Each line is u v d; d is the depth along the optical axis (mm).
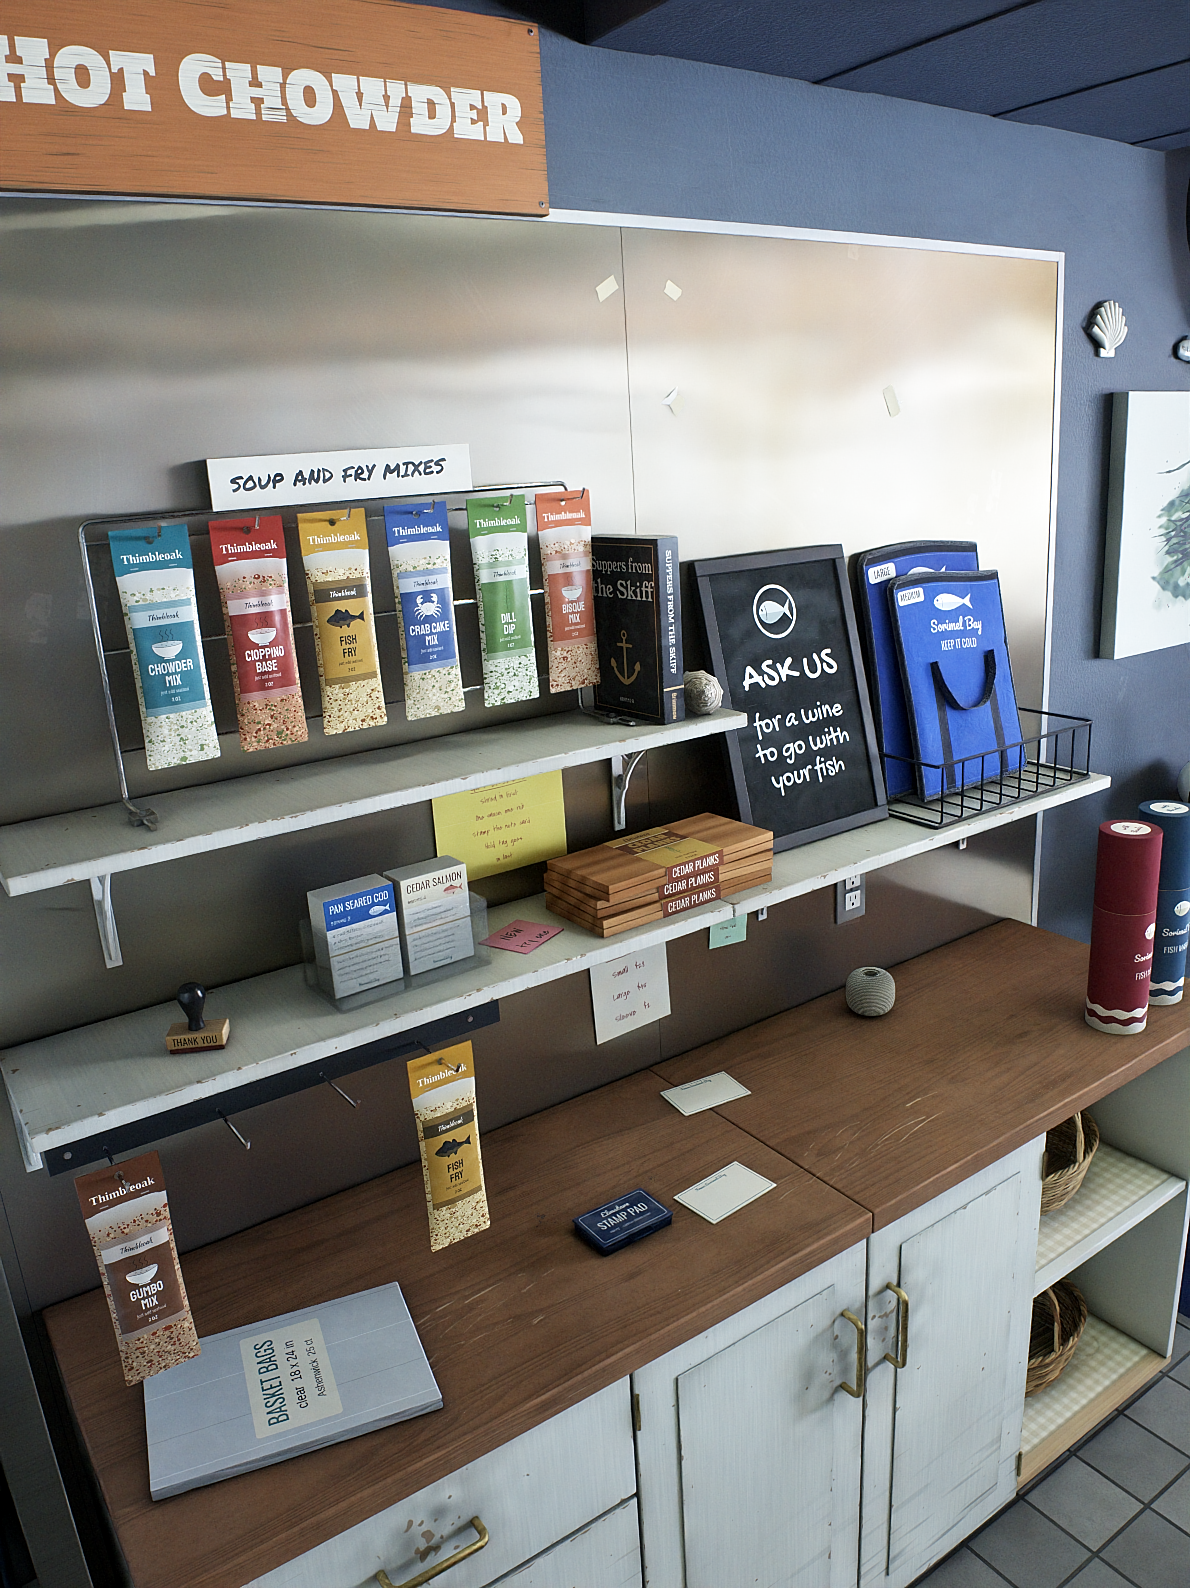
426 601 1340
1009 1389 1802
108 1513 1112
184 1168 1427
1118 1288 2236
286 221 1269
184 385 1245
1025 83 1676
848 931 2041
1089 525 2210
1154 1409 2198
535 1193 1531
